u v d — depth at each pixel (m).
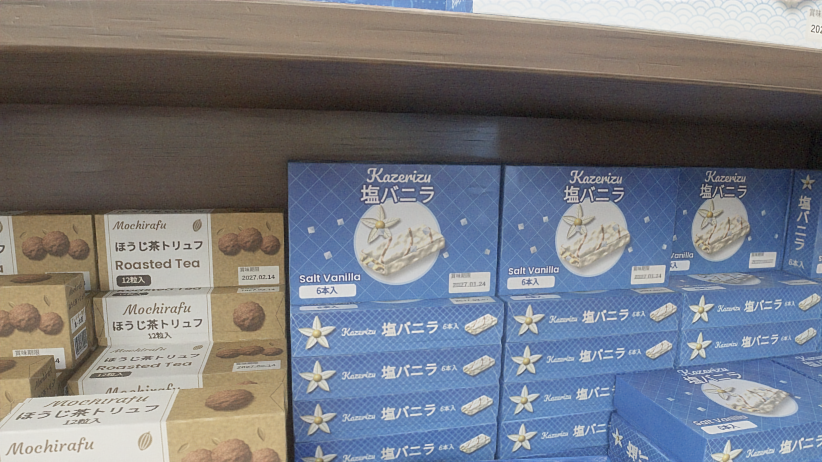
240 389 0.337
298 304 0.434
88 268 0.470
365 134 0.571
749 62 0.266
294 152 0.557
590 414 0.493
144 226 0.476
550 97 0.351
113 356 0.444
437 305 0.442
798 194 0.568
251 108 0.541
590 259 0.489
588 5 0.245
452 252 0.457
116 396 0.324
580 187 0.474
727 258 0.572
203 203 0.545
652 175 0.489
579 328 0.475
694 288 0.510
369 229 0.437
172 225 0.482
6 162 0.497
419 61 0.228
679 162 0.665
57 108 0.500
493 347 0.457
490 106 0.445
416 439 0.455
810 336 0.540
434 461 0.464
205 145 0.536
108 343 0.465
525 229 0.469
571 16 0.244
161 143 0.526
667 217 0.500
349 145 0.569
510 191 0.460
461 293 0.465
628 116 0.527
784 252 0.591
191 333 0.479
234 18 0.209
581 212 0.479
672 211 0.501
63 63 0.224
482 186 0.453
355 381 0.434
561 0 0.241
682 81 0.259
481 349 0.455
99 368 0.419
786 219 0.584
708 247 0.564
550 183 0.467
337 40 0.219
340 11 0.217
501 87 0.299
